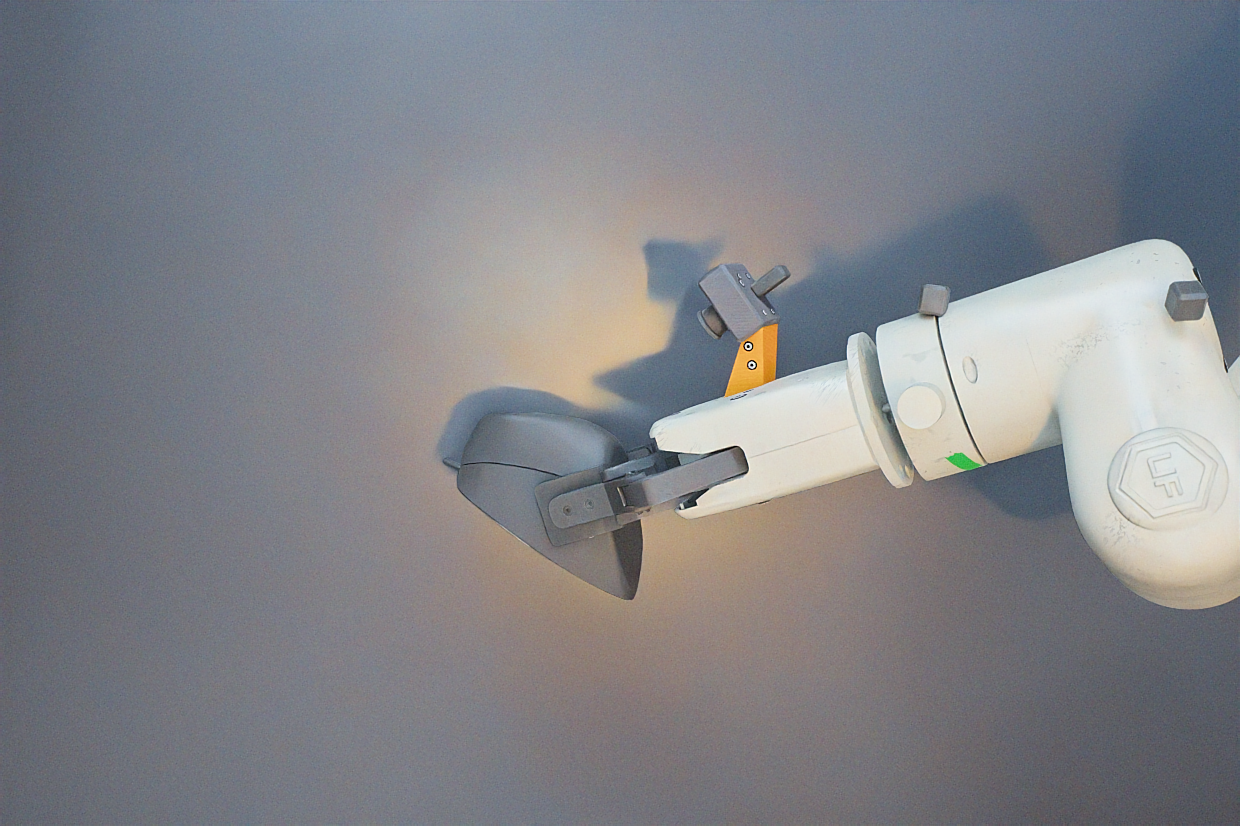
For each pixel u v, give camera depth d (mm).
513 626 727
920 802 759
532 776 736
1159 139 733
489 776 734
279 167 691
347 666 720
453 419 712
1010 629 754
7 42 672
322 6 684
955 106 721
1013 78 722
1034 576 752
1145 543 449
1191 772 773
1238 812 779
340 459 709
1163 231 739
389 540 716
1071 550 753
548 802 739
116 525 701
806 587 740
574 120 702
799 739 749
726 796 748
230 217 691
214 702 716
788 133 714
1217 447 449
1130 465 456
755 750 747
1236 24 731
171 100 682
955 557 747
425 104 694
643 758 741
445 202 700
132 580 705
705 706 742
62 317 688
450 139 697
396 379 707
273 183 691
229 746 719
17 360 688
